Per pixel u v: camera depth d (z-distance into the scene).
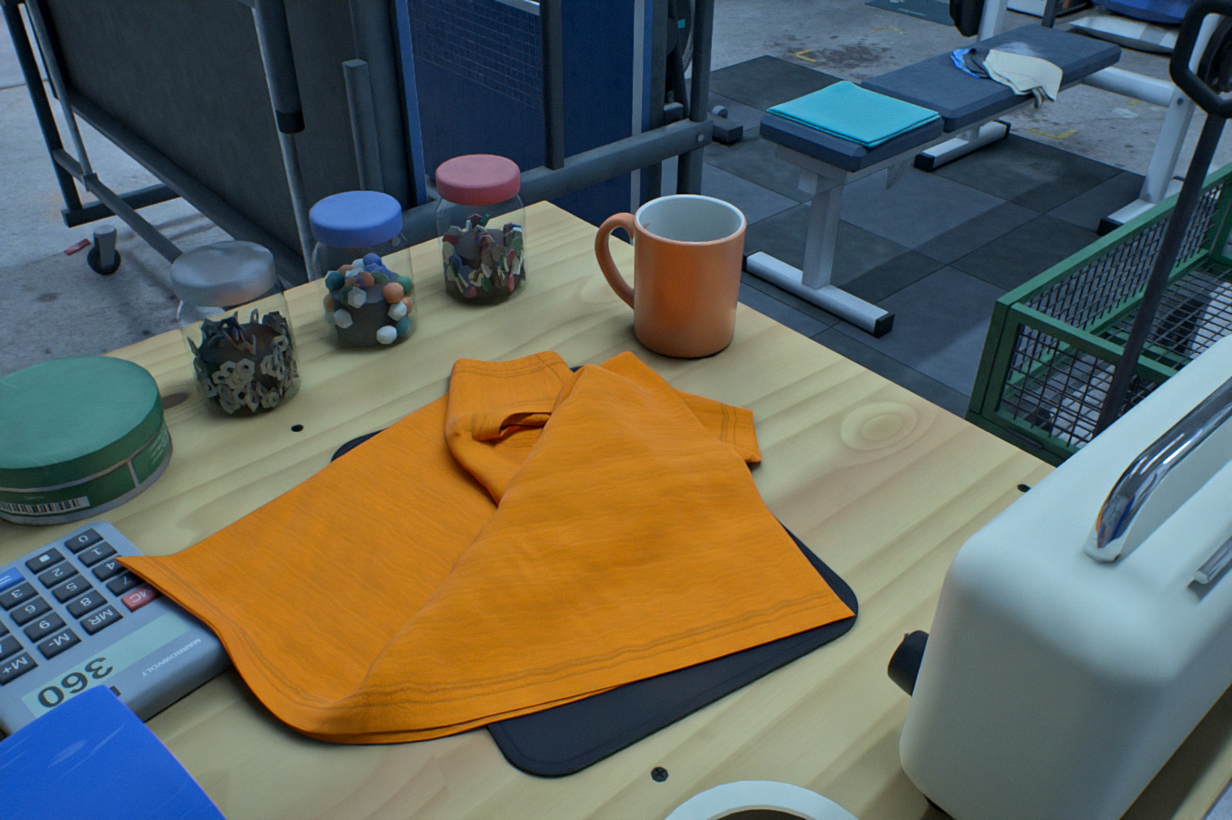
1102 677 0.351
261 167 1.711
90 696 0.423
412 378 0.738
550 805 0.466
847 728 0.501
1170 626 0.354
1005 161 3.248
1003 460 0.670
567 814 0.463
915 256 2.729
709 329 0.747
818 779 0.478
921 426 0.698
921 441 0.685
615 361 0.723
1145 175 3.186
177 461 0.661
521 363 0.738
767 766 0.484
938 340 2.395
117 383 0.648
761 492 0.642
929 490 0.645
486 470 0.628
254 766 0.481
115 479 0.617
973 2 3.039
